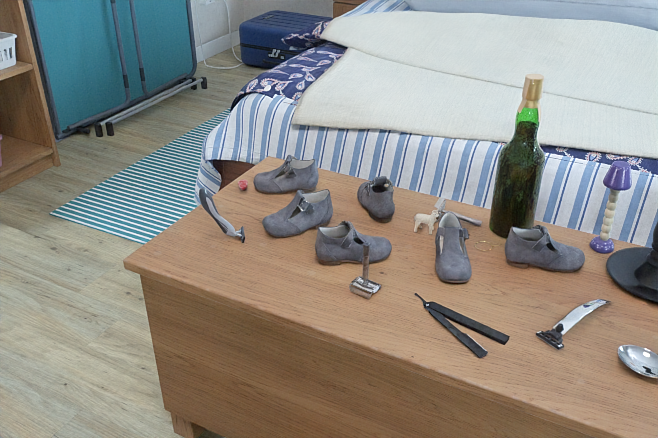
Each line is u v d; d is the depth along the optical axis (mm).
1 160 2352
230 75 3408
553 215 1343
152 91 3073
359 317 1047
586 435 901
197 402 1325
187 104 3068
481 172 1396
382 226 1278
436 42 1833
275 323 1101
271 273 1148
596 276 1137
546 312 1056
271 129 1597
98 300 1829
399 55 1813
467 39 1820
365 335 1010
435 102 1545
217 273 1148
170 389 1351
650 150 1323
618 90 1602
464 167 1411
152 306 1246
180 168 2496
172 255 1196
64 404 1506
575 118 1468
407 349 984
